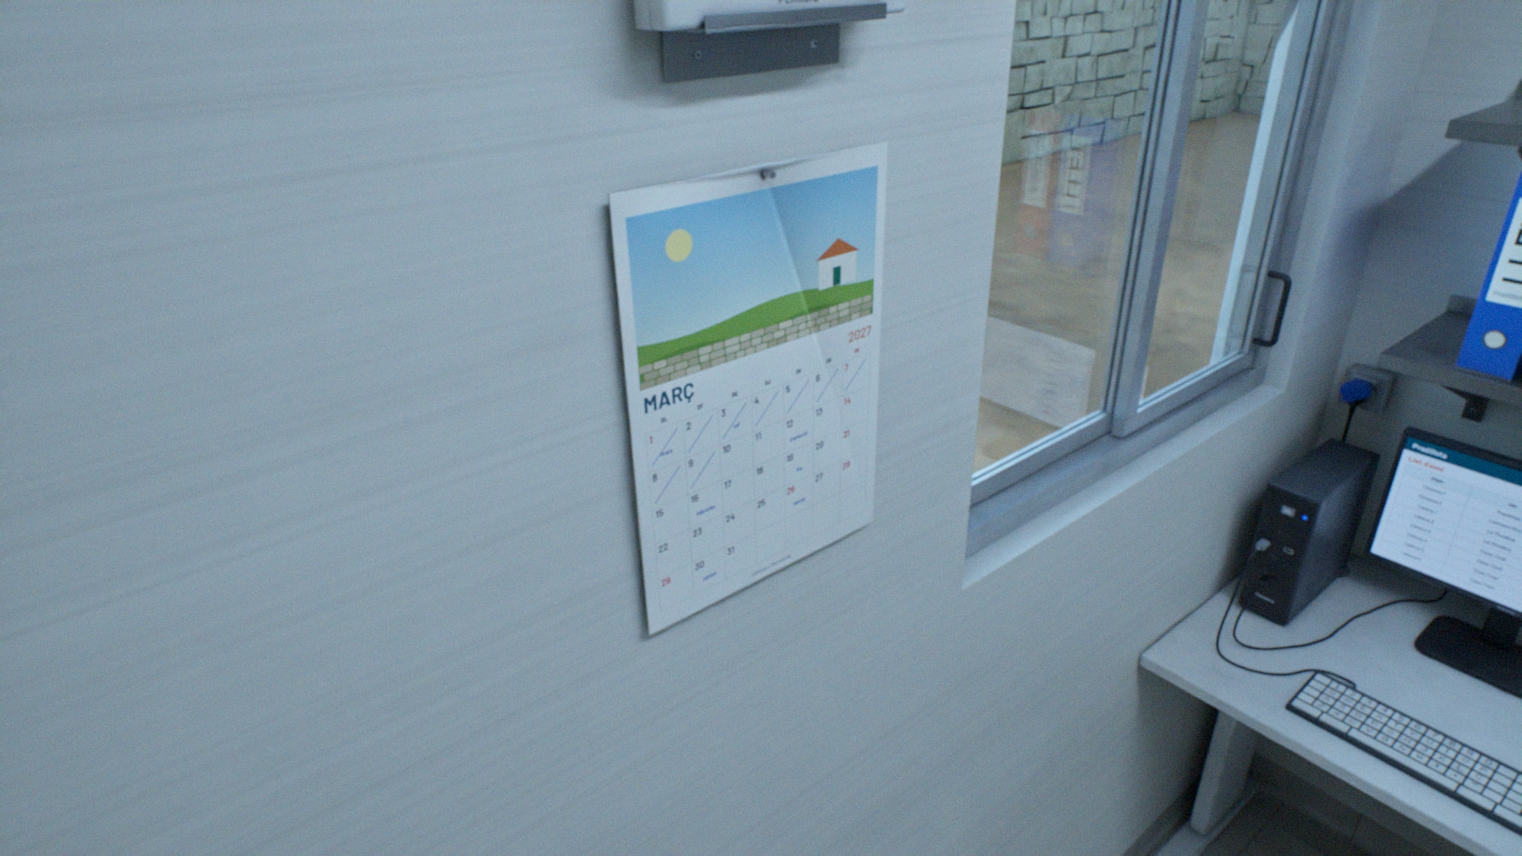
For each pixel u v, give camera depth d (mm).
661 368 784
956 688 1334
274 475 620
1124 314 1451
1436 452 1678
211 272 557
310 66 554
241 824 690
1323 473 1756
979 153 973
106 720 604
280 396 606
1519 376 1467
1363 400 1830
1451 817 1404
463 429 698
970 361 1087
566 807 904
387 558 694
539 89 648
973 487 1331
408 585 712
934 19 868
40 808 596
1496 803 1408
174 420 571
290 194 570
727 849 1102
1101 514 1448
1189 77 1282
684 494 849
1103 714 1739
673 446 821
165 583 599
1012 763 1547
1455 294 1734
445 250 644
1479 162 1647
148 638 604
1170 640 1774
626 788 951
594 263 723
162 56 507
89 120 497
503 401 712
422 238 631
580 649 847
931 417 1075
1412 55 1632
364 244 608
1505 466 1602
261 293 578
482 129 632
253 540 626
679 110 726
